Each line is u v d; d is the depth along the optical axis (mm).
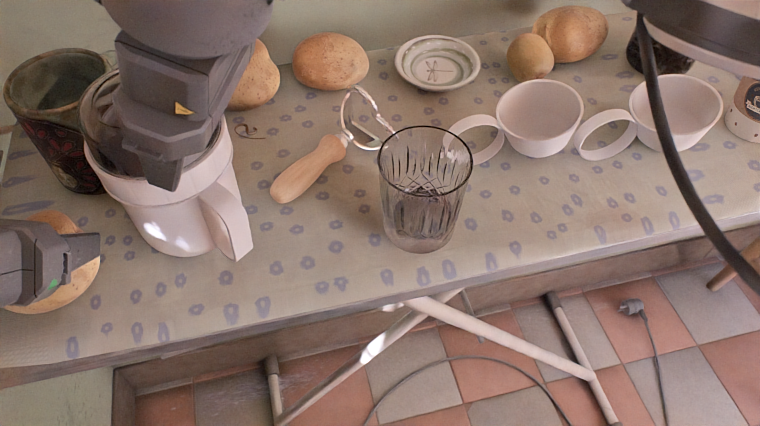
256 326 481
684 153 583
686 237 1429
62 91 538
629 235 529
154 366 1256
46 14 611
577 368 1231
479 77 658
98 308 477
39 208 542
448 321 865
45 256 379
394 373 1346
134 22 270
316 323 1295
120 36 297
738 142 592
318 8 683
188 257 507
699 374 1343
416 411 1291
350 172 568
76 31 633
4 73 651
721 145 589
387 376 1341
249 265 502
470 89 645
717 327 1417
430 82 640
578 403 1301
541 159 578
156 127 324
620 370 1349
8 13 601
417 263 505
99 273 497
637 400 1306
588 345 1388
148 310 476
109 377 1203
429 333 1409
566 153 583
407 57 660
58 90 535
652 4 257
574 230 526
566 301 1462
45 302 448
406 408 1295
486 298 1402
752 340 1396
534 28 656
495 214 536
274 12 673
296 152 585
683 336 1402
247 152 586
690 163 574
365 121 613
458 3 726
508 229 526
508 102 563
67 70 526
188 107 320
